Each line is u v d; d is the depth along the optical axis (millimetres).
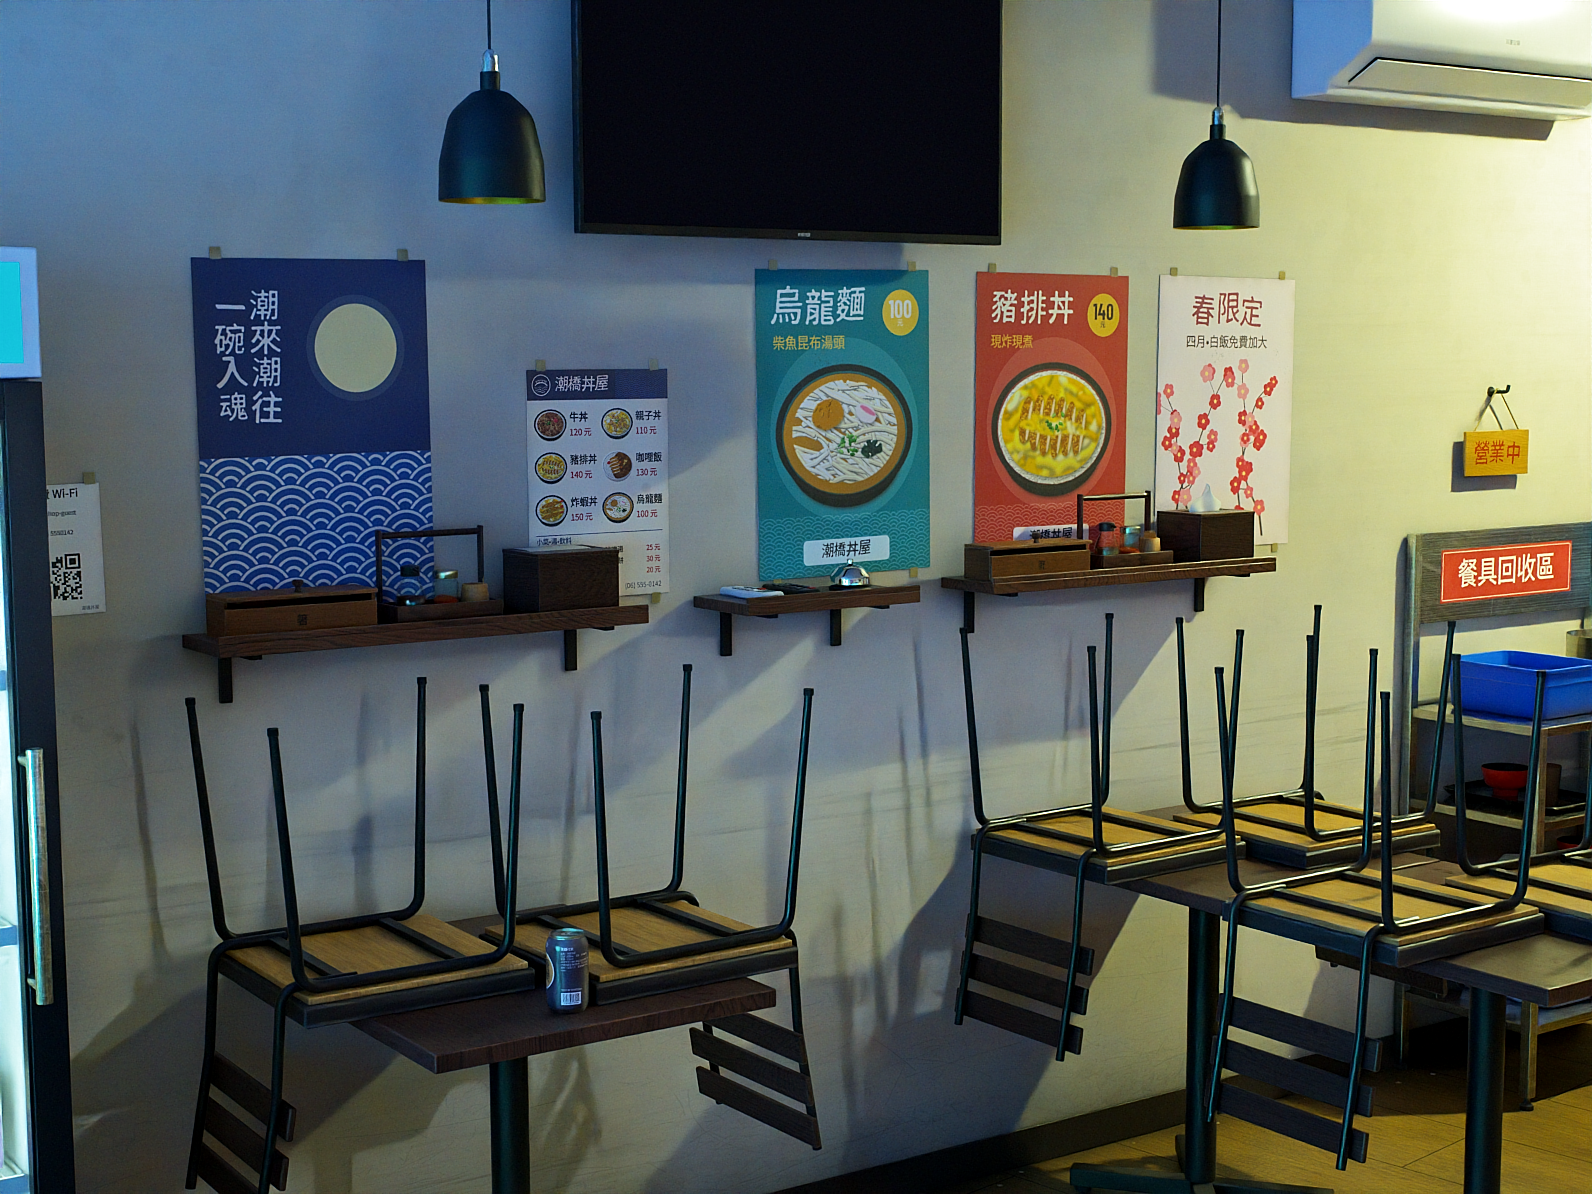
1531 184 5602
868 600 4323
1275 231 5117
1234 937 3990
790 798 4501
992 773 4791
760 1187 4547
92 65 3600
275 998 3520
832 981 4602
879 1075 4693
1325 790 5381
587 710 4220
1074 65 4741
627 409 4207
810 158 4279
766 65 4205
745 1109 4002
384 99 3883
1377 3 4906
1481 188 5499
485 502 4062
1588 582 5842
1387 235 5326
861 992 4647
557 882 4217
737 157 4188
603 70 4014
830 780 4553
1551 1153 5003
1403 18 4956
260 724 3860
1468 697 5436
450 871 4090
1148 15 4844
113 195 3638
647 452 4240
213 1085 3871
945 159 4459
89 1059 3745
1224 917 4041
